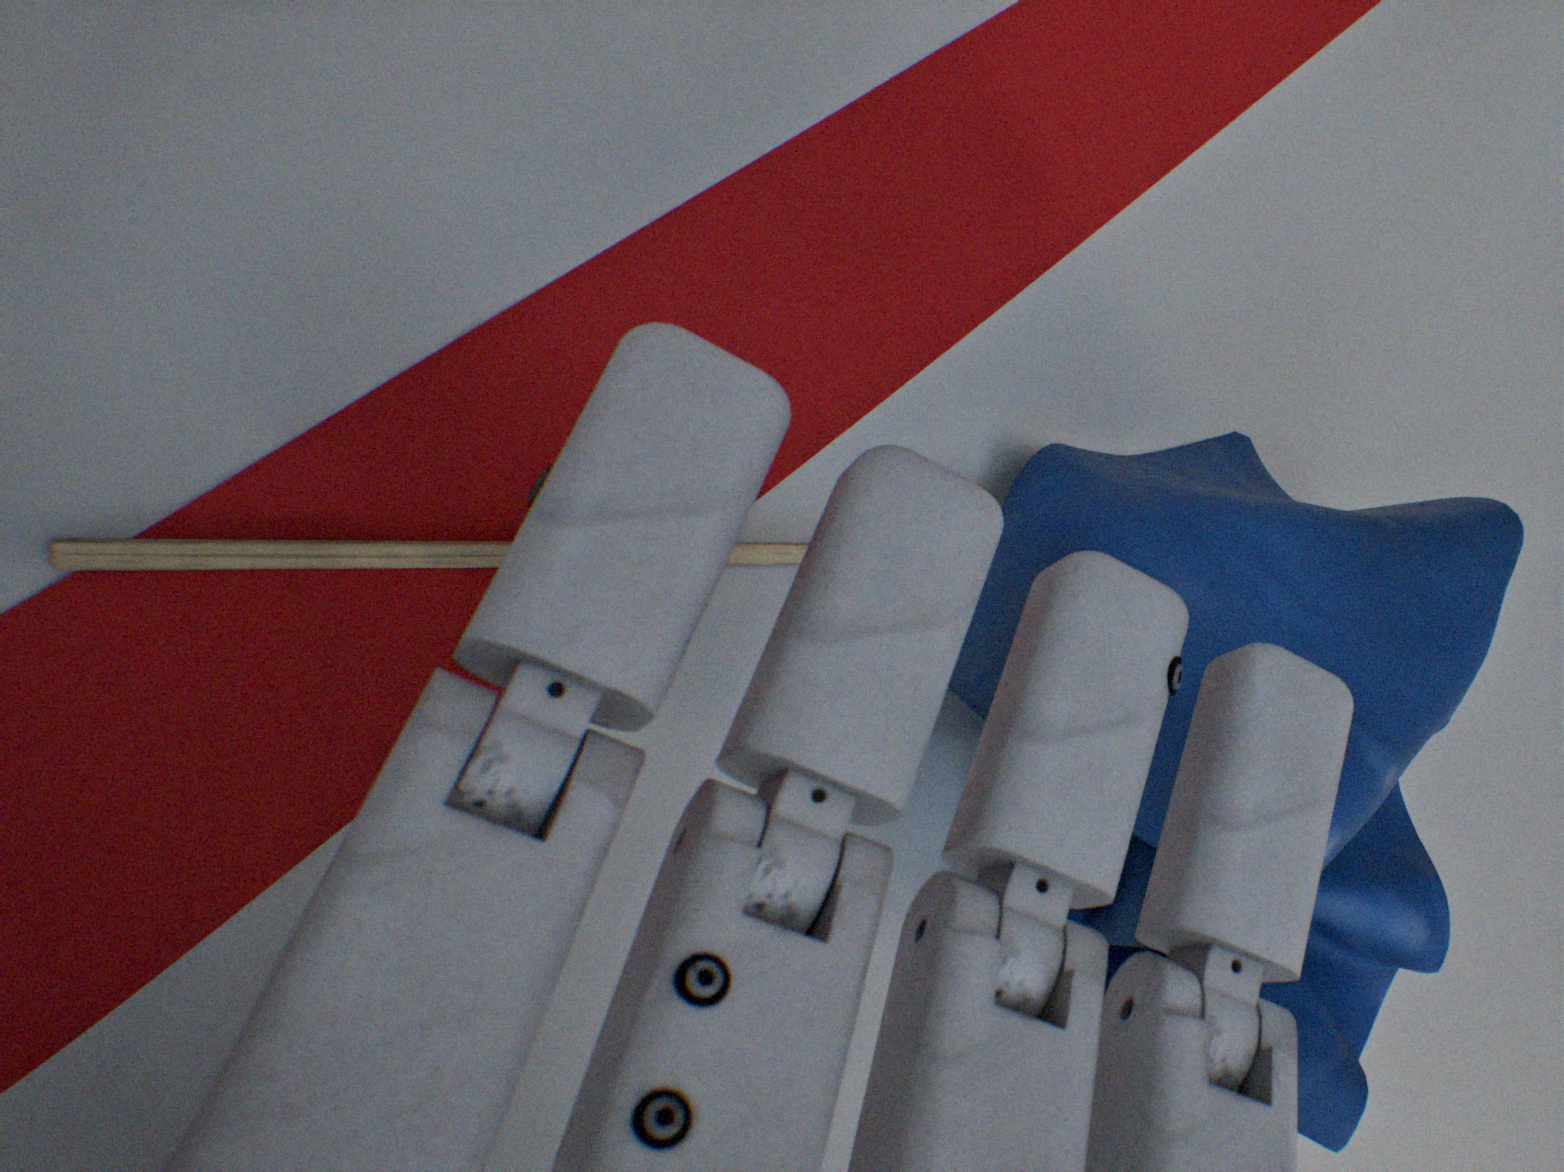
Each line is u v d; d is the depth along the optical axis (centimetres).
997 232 22.8
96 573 14.0
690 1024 8.9
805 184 19.9
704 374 10.7
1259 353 28.9
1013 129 22.8
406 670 16.4
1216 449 27.3
